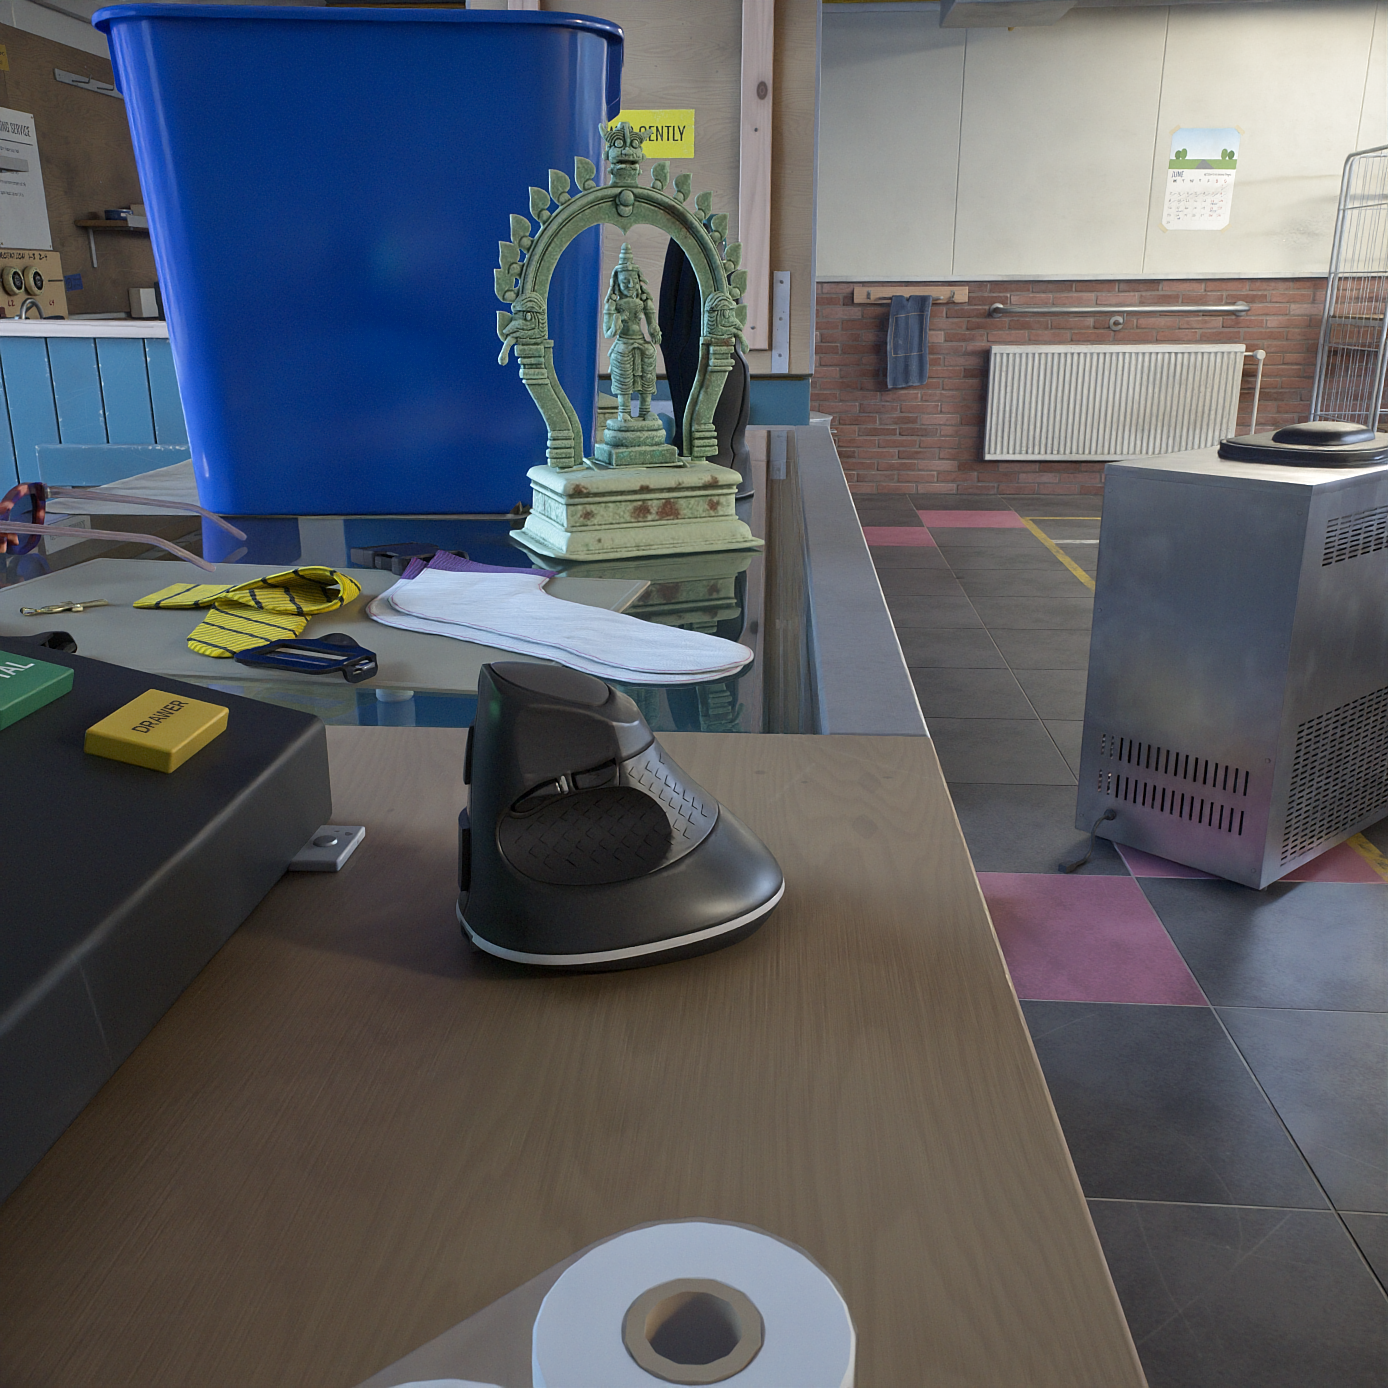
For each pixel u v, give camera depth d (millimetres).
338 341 1046
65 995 298
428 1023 346
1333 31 6882
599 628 717
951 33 6988
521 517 1081
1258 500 2428
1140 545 2617
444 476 1085
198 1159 294
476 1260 263
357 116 994
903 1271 260
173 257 1028
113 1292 256
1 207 4141
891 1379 235
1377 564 2607
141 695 425
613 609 775
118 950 322
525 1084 320
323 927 398
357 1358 240
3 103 4154
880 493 7530
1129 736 2715
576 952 358
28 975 290
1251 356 7200
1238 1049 2089
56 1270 262
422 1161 293
